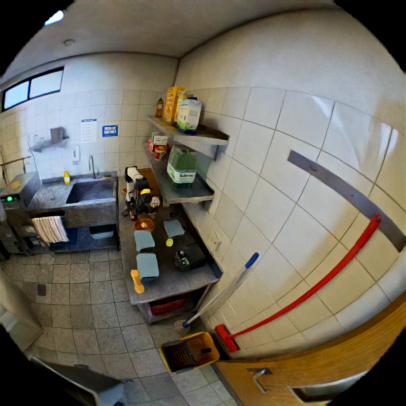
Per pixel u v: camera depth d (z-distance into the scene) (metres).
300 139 0.421
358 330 0.122
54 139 0.995
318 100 0.321
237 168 0.729
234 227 0.791
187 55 1.113
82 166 1.503
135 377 0.605
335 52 0.181
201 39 0.760
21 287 0.666
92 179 1.610
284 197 0.513
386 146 0.165
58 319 0.741
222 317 0.962
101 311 1.105
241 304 0.760
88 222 1.344
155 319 1.098
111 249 1.848
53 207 1.032
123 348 0.851
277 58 0.391
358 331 0.119
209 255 1.029
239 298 0.776
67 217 1.178
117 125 1.471
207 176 0.990
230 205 0.807
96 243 1.633
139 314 1.246
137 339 0.993
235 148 0.724
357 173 0.266
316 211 0.401
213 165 0.916
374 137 0.194
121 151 1.679
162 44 0.881
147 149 1.469
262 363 0.365
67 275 1.252
